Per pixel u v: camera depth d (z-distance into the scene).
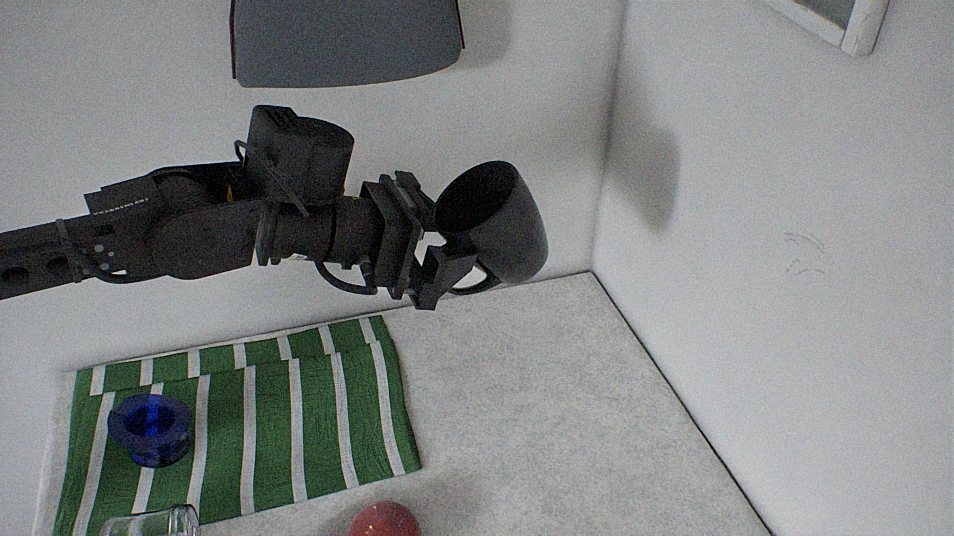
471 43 0.834
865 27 0.524
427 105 0.863
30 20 0.699
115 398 0.882
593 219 1.035
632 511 0.777
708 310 0.804
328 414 0.867
